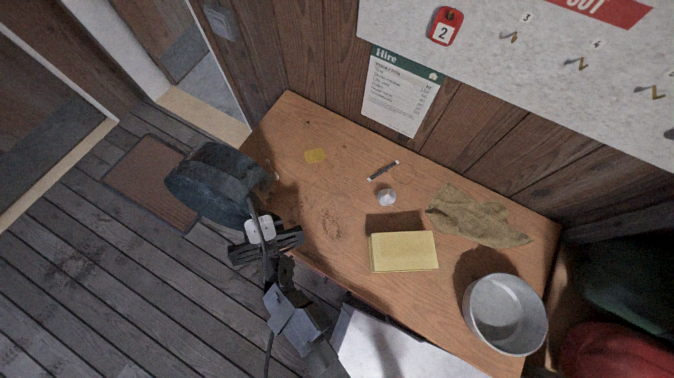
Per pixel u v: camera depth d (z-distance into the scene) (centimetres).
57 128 167.1
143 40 165.8
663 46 33.8
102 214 166.1
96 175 175.4
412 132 74.7
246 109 123.0
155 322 145.2
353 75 69.5
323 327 41.0
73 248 158.5
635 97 39.7
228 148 55.3
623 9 32.9
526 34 40.3
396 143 82.3
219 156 53.8
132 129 188.4
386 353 74.1
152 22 165.7
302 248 70.0
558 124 51.9
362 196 75.6
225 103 198.0
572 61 40.1
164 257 157.6
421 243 63.0
